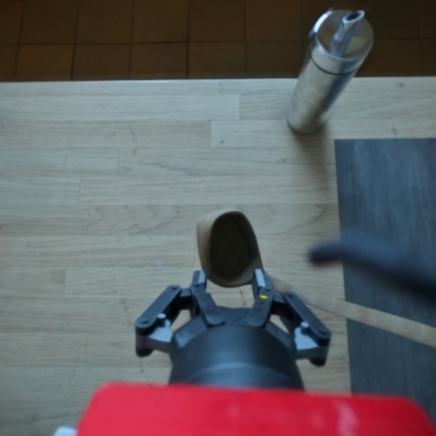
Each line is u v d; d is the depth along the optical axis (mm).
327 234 378
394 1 1482
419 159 392
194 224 384
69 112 415
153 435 67
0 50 1480
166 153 402
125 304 368
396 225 377
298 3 1492
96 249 381
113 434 67
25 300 371
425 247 372
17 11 1518
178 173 396
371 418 76
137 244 381
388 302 361
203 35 1471
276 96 413
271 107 410
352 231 377
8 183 399
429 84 411
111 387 79
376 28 1458
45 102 419
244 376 120
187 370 134
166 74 1438
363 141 398
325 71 277
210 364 129
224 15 1489
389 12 1472
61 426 345
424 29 1451
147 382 352
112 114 413
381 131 401
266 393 81
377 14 1471
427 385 344
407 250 372
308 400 80
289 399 80
